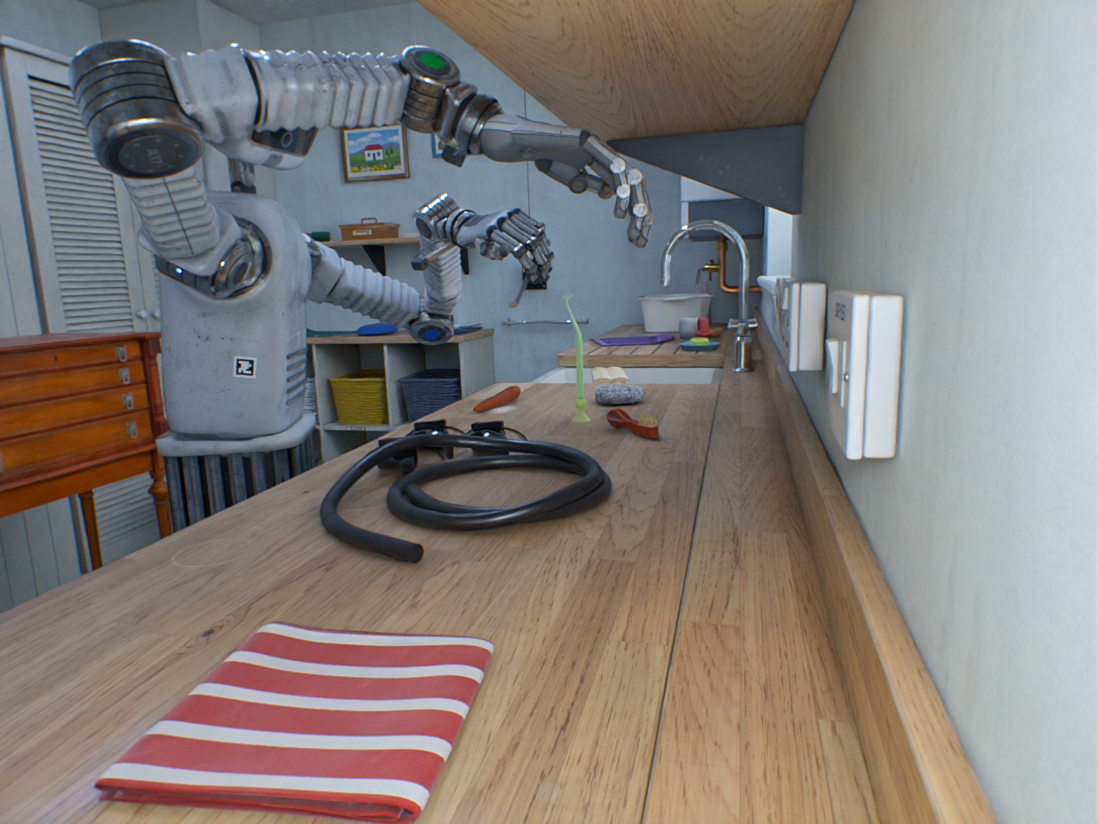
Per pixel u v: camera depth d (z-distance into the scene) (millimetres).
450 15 523
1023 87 213
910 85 357
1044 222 197
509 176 3423
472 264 3552
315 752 354
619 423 1095
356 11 3470
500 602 531
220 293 943
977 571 248
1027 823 203
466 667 423
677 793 330
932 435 308
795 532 650
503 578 573
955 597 272
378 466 905
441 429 995
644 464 899
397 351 3402
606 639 471
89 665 462
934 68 313
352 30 3493
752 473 842
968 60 266
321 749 357
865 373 365
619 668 436
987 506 239
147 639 493
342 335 3457
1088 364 171
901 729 269
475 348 3353
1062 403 185
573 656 452
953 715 273
